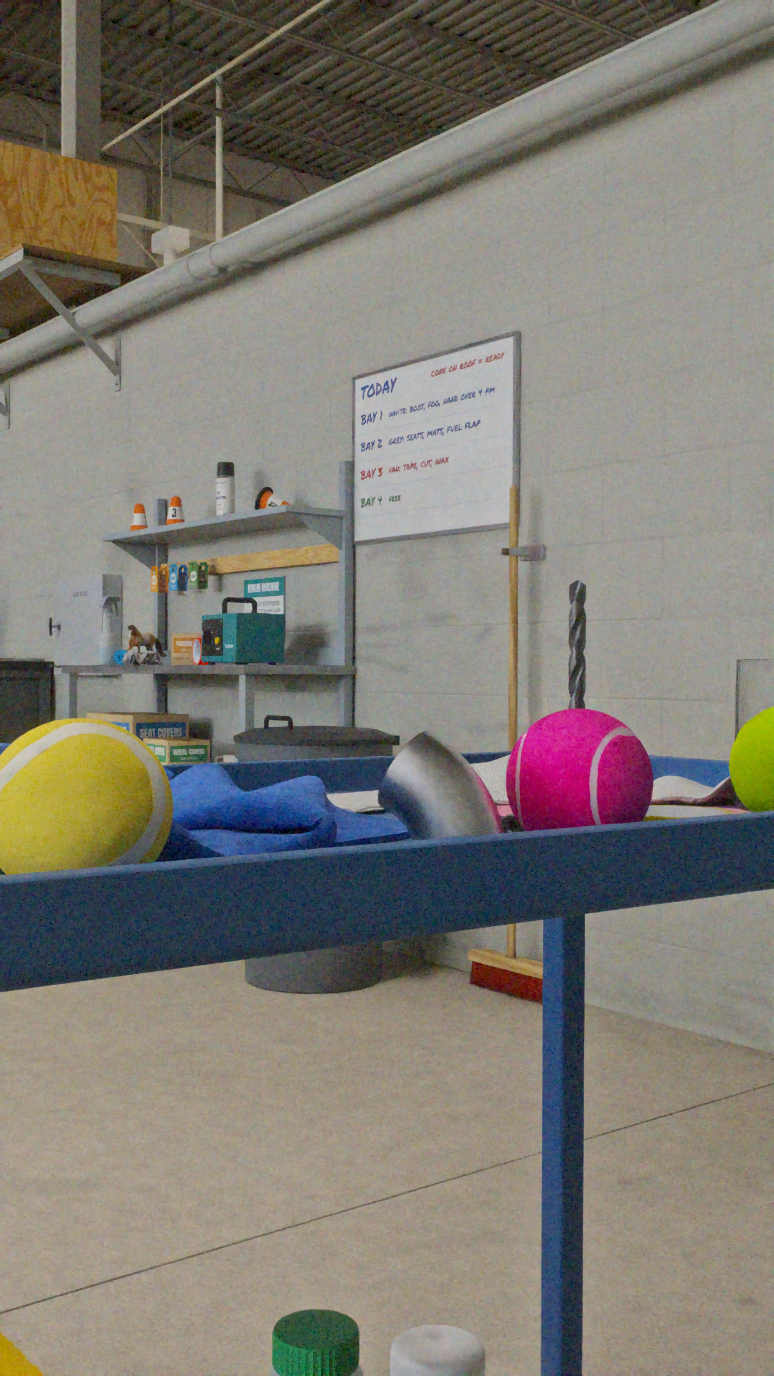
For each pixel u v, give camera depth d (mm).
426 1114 2713
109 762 468
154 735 4945
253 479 4897
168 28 10865
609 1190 2319
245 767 908
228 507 4728
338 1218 2196
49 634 5950
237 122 12819
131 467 5637
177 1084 2902
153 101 12301
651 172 3424
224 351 5051
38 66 11645
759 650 3172
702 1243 2106
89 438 5945
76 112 6186
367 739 3730
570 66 11550
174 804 737
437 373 4063
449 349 4013
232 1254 2059
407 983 3848
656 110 3411
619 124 3508
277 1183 2345
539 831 525
